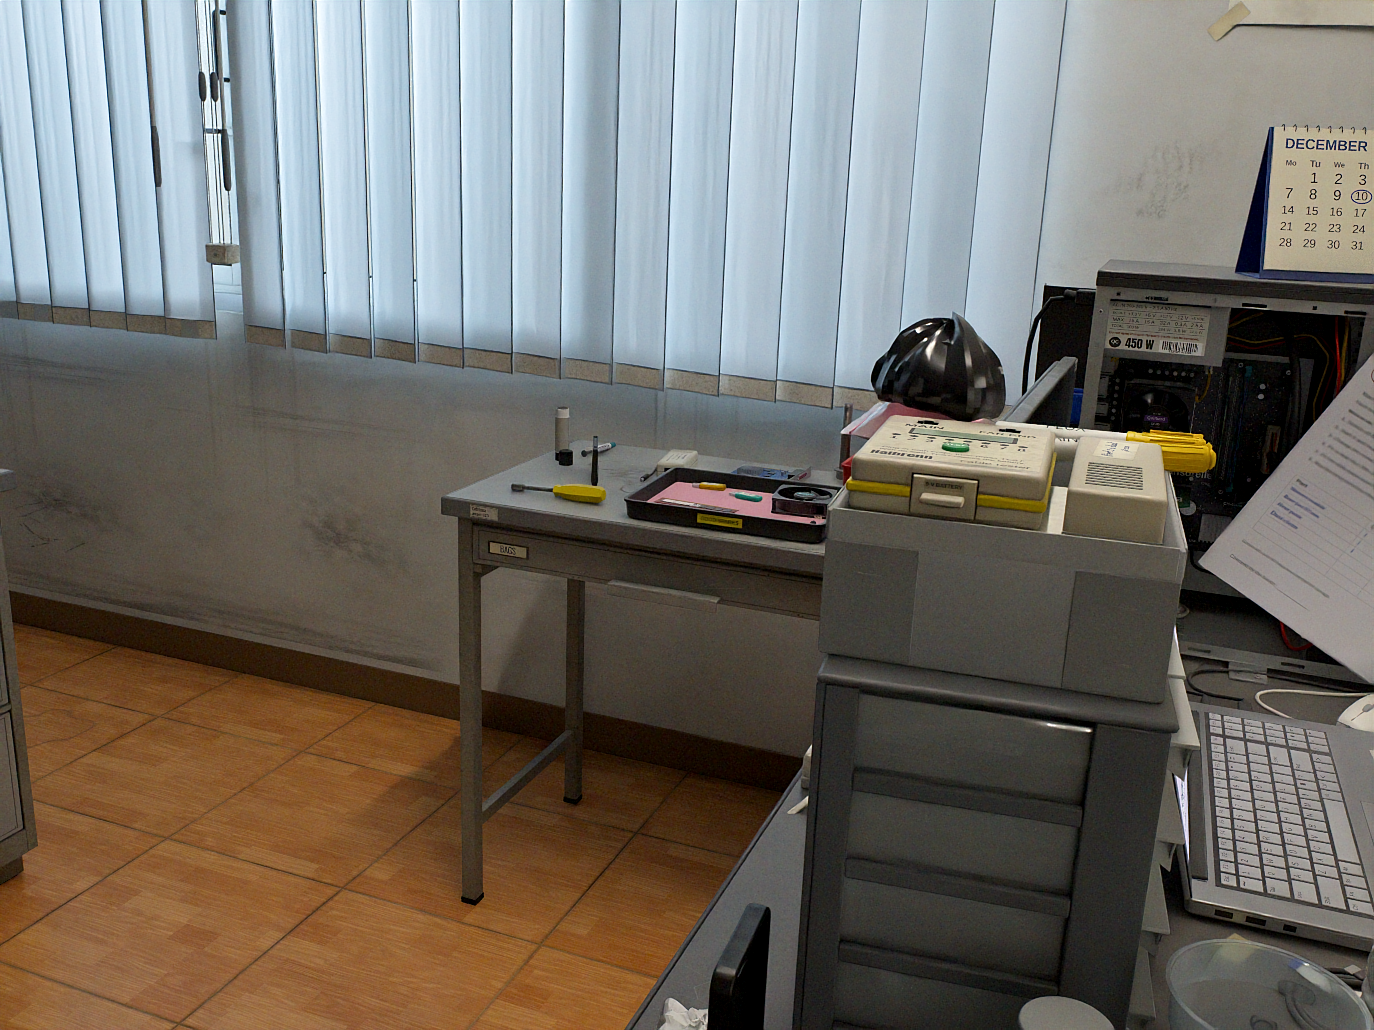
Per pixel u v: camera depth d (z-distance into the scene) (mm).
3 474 2034
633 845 2427
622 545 1931
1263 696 1355
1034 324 1543
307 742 2789
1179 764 648
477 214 2522
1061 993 665
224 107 2581
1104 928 649
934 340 786
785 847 1020
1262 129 2036
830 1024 708
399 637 2935
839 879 683
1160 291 1360
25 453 3239
